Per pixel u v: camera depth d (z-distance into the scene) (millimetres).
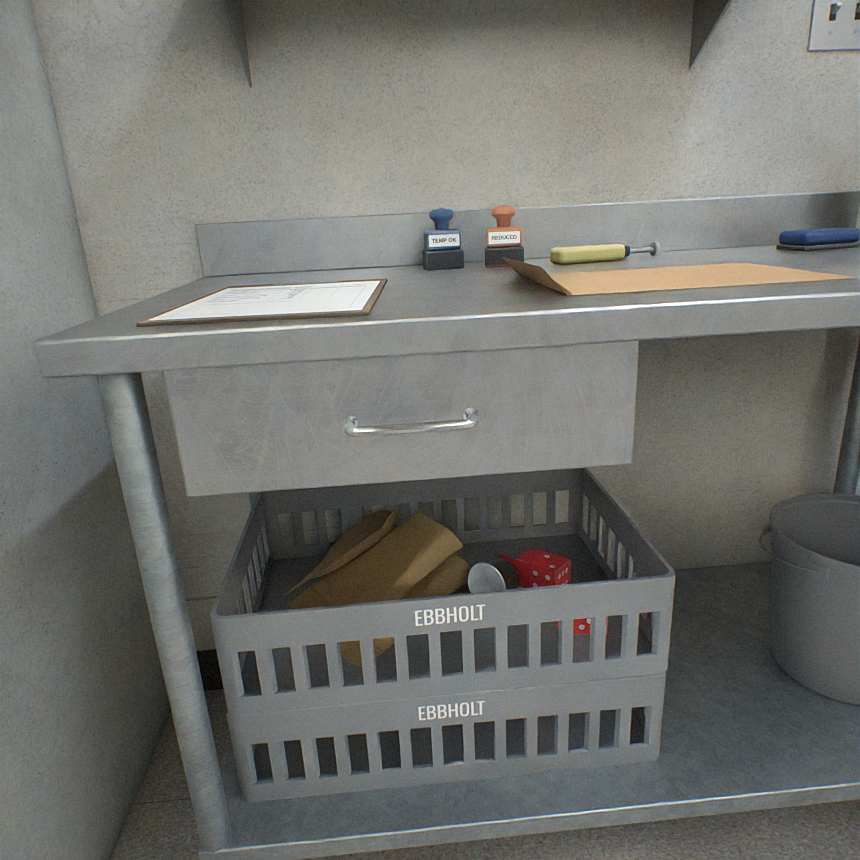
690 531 1417
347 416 633
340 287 836
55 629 953
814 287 662
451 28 1071
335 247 1147
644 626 951
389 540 1092
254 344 593
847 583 937
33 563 908
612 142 1147
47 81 1043
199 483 647
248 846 831
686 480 1376
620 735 907
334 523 1345
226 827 831
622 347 635
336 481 657
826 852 1024
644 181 1173
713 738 960
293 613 801
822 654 1005
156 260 1152
